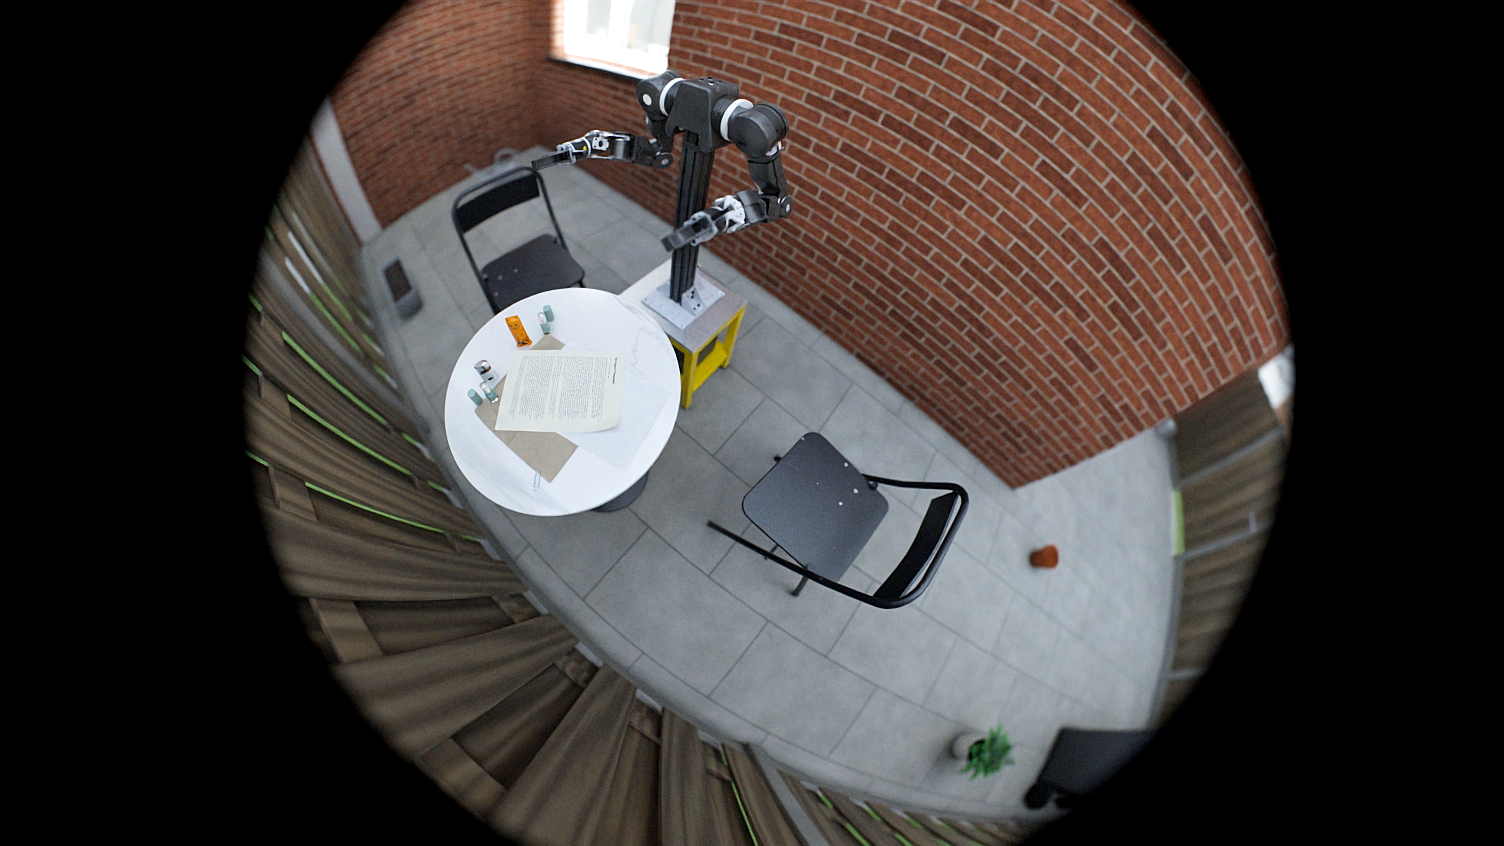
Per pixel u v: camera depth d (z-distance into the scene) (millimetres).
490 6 1012
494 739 264
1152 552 1894
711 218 581
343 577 222
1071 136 674
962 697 1127
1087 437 1266
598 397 736
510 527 1099
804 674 1107
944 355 1571
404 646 270
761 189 809
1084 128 627
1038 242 981
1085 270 912
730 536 1186
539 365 732
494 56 1379
